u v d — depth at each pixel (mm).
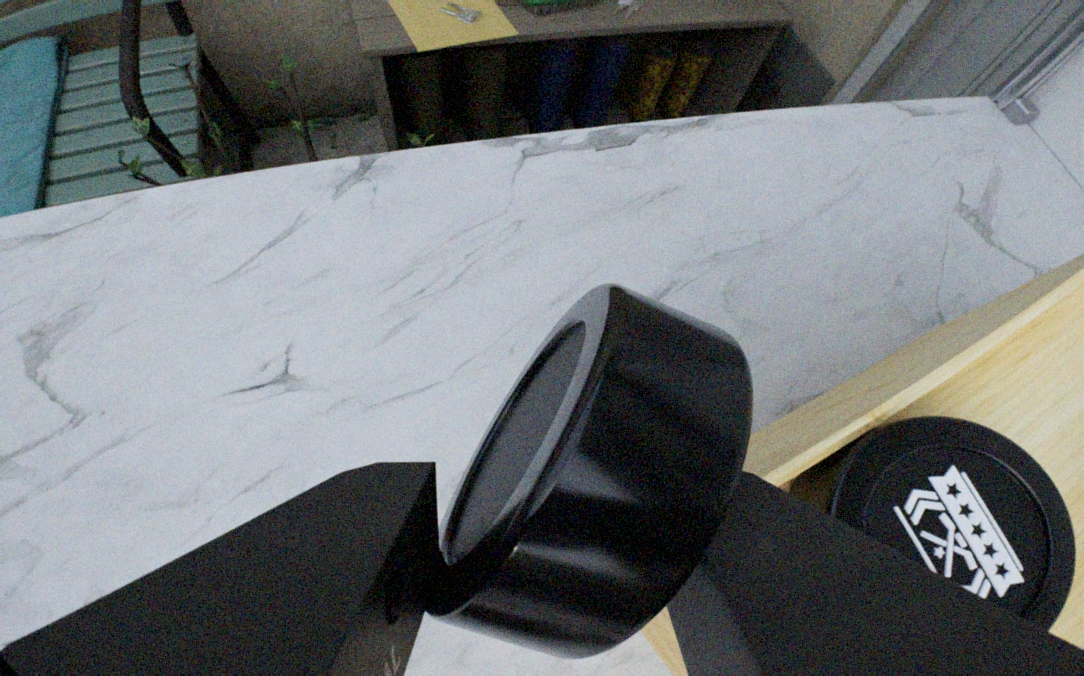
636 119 1406
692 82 1302
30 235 301
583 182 361
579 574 72
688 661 77
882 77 1159
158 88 866
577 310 116
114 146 818
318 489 90
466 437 280
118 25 987
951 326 280
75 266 296
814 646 53
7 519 234
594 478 71
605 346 80
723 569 68
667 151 382
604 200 357
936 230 379
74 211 311
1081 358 193
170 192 324
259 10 1067
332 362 290
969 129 436
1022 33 893
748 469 164
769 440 216
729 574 67
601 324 88
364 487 91
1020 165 425
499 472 107
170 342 284
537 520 70
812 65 1180
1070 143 422
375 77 984
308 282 308
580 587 72
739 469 77
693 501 73
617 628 75
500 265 327
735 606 60
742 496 89
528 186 355
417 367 294
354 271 314
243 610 57
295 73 1249
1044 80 420
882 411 149
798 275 347
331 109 1390
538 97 1225
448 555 102
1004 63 956
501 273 324
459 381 293
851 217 374
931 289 355
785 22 1095
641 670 241
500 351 303
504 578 72
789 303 337
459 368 296
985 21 948
